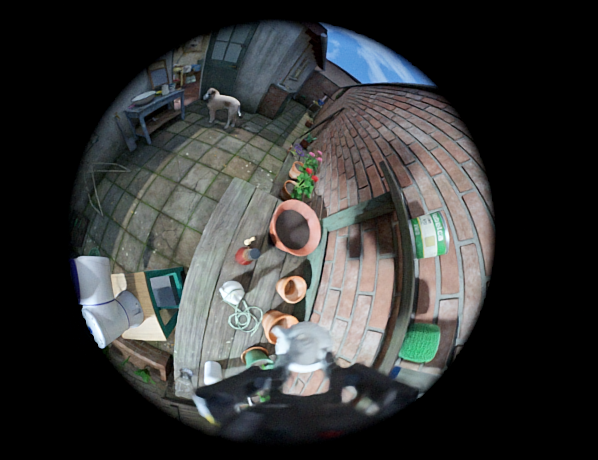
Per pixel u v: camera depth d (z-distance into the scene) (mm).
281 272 515
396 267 254
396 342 77
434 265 135
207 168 1199
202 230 1073
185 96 1030
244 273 440
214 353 282
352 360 201
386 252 303
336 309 385
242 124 1611
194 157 1123
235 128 1517
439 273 115
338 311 366
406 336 79
